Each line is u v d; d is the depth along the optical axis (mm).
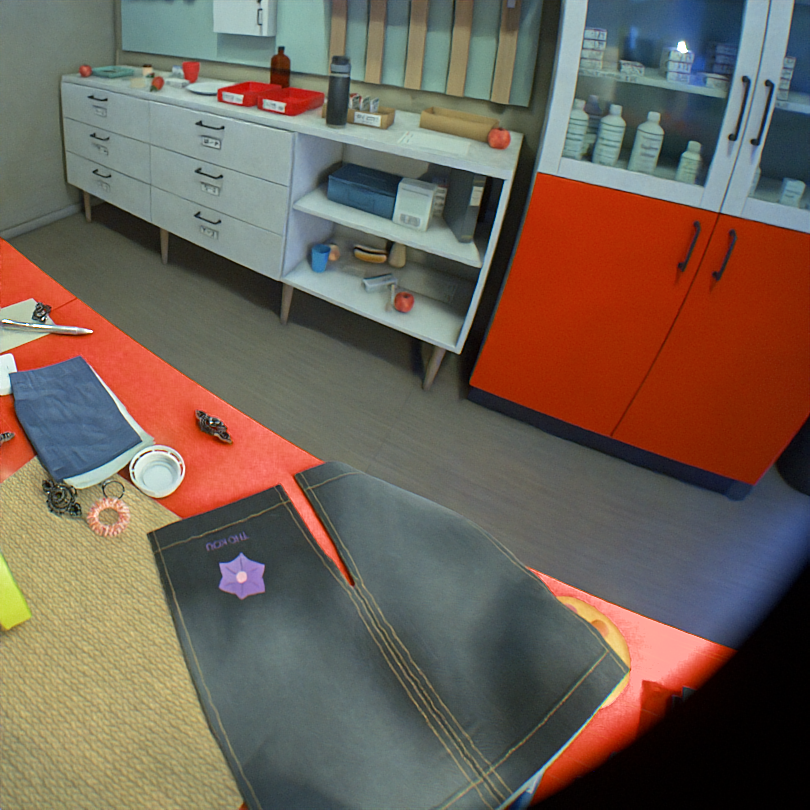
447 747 132
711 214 729
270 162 1603
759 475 591
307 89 1963
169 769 143
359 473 359
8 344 540
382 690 176
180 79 2170
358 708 167
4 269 709
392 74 1661
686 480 774
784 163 771
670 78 818
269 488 349
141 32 2602
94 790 129
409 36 1564
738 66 655
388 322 1391
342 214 1506
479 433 1163
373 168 1794
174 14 2397
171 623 237
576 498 862
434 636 204
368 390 1414
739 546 535
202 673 200
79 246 2434
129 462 384
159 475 368
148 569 279
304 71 1932
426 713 155
